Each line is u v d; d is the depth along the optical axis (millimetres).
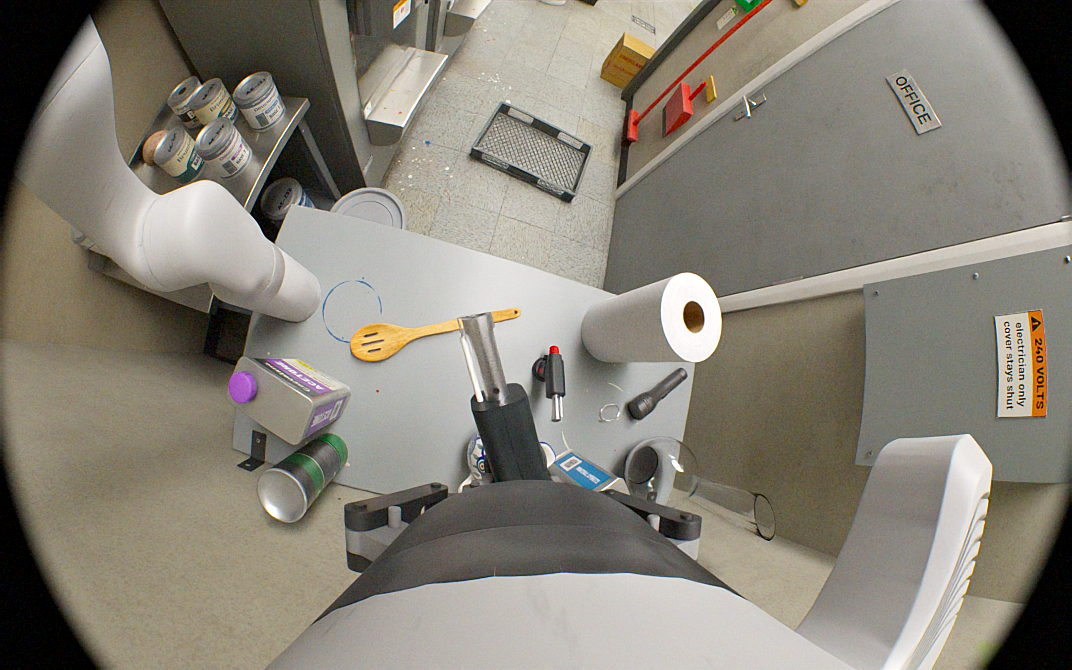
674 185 1194
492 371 142
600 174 1721
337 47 457
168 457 225
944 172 216
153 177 345
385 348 463
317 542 263
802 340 572
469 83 1484
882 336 334
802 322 580
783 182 664
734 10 799
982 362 144
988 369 132
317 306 435
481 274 535
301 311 391
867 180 413
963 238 201
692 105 1120
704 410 822
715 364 826
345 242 458
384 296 477
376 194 971
